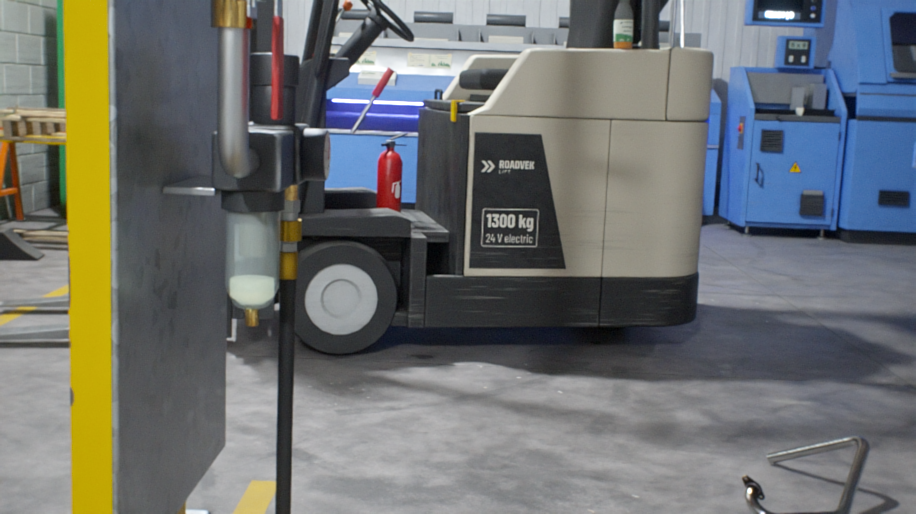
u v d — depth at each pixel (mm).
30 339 3930
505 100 3797
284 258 1049
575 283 3953
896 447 3083
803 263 6563
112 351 773
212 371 1061
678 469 2822
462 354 3957
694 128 3974
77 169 884
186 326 956
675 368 3878
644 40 3904
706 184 8337
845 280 5987
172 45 876
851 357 4161
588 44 4217
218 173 847
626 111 3886
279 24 775
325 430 3024
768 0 7847
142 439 840
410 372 3677
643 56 3865
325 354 3877
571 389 3546
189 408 979
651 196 3955
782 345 4317
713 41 9677
